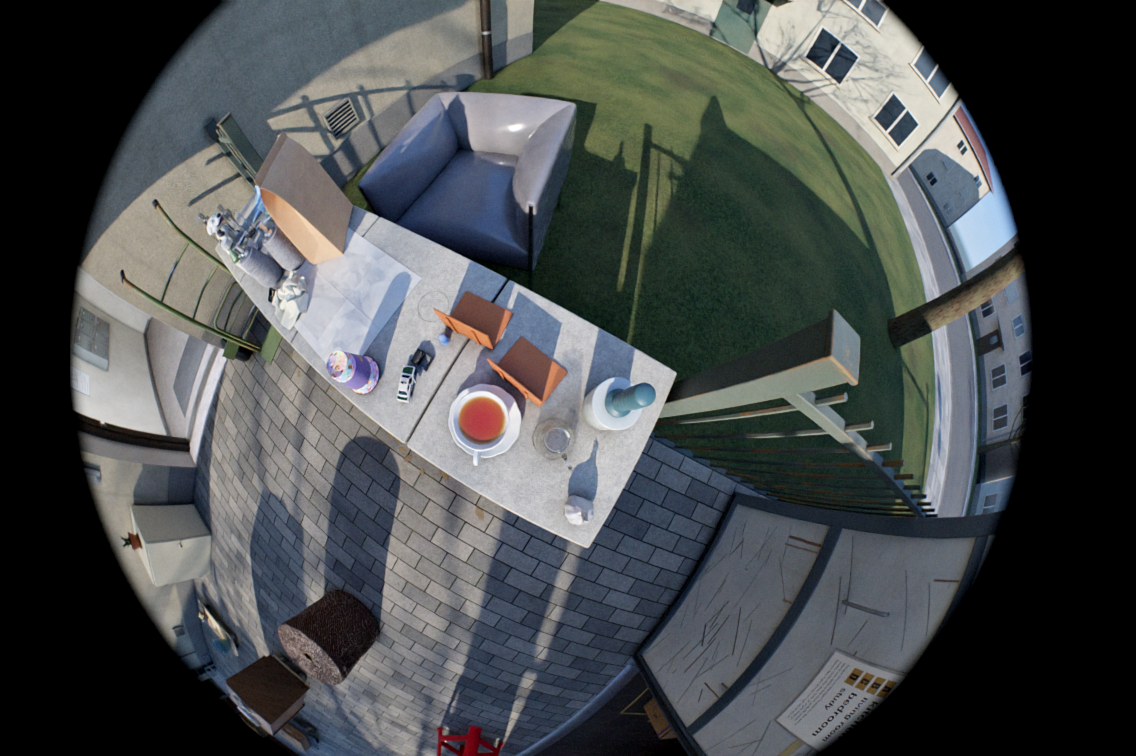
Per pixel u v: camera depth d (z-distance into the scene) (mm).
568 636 1088
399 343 600
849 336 230
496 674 978
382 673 873
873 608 227
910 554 220
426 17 1096
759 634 570
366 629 889
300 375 1332
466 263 657
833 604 390
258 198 674
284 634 517
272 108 747
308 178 467
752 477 1011
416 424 570
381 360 588
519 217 944
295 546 1064
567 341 626
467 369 597
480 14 1386
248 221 669
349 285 625
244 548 963
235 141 473
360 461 1257
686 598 1095
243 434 1189
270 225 665
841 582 424
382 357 590
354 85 1154
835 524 604
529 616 1115
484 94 997
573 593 1166
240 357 1174
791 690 233
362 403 561
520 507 535
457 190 1097
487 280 649
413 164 972
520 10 1664
